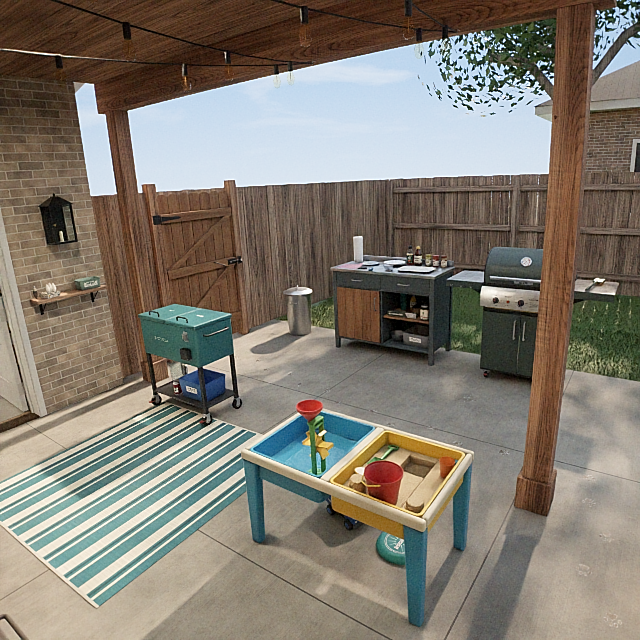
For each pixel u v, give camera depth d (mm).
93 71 3496
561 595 2004
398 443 2385
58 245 3871
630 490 2648
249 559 2324
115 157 3981
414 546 1799
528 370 3992
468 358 4763
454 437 3339
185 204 4940
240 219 5630
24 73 3358
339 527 2520
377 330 4892
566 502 2596
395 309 5051
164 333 3670
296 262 6614
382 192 8337
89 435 3595
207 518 2628
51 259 3839
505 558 2238
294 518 2607
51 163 3729
